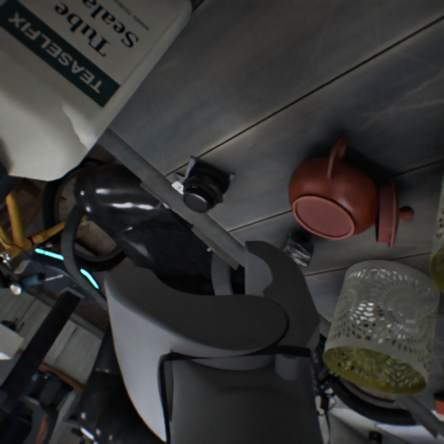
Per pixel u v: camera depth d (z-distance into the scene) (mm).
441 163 356
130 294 235
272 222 501
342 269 520
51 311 3000
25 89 234
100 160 2104
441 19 276
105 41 268
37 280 1500
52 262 2872
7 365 4023
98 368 1490
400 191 395
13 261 3877
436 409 684
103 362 1488
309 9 301
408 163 369
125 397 1406
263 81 360
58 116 241
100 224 1429
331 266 524
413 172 374
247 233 537
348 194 361
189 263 1521
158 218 1262
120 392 1424
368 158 380
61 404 4646
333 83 338
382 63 311
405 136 350
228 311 216
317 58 327
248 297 226
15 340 493
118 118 463
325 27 307
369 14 289
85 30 262
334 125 367
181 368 201
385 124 348
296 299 223
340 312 473
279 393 185
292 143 400
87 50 259
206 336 200
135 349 235
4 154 237
